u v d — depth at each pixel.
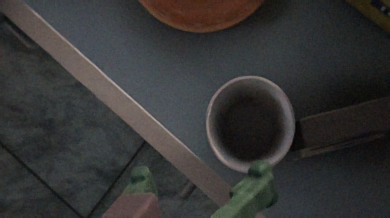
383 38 0.911
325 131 0.816
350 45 0.912
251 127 0.905
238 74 0.914
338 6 0.915
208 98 0.914
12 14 0.926
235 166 0.804
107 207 1.461
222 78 0.915
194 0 0.912
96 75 0.919
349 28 0.913
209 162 0.910
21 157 1.471
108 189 1.463
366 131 0.816
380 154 0.905
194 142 0.912
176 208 1.457
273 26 0.916
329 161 0.906
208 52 0.917
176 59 0.917
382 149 0.905
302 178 0.906
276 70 0.913
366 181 0.904
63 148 1.469
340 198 0.904
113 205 0.666
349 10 0.914
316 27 0.914
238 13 0.899
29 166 1.470
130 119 0.915
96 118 1.470
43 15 0.925
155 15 0.892
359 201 0.903
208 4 0.912
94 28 0.922
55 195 1.465
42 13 0.925
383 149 0.905
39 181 1.468
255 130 0.905
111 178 1.464
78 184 1.465
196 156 0.911
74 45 0.922
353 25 0.913
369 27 0.912
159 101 0.916
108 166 1.465
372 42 0.911
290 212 0.905
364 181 0.904
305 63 0.913
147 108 0.916
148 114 0.915
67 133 1.471
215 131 0.855
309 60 0.913
